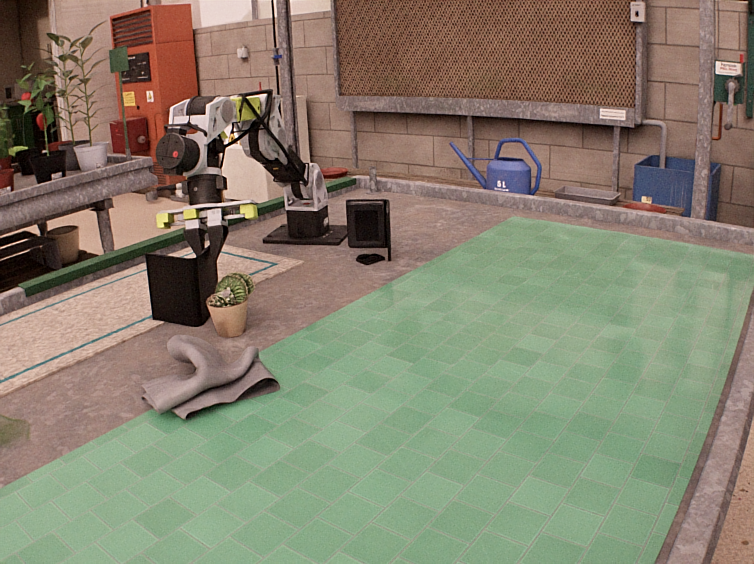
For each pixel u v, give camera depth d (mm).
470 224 1481
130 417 750
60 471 639
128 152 2546
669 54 2993
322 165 4681
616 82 3128
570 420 707
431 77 3793
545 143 3591
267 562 521
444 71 3722
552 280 1121
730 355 816
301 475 639
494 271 1178
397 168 4283
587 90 3241
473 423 715
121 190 2449
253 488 620
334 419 737
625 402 732
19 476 627
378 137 4298
